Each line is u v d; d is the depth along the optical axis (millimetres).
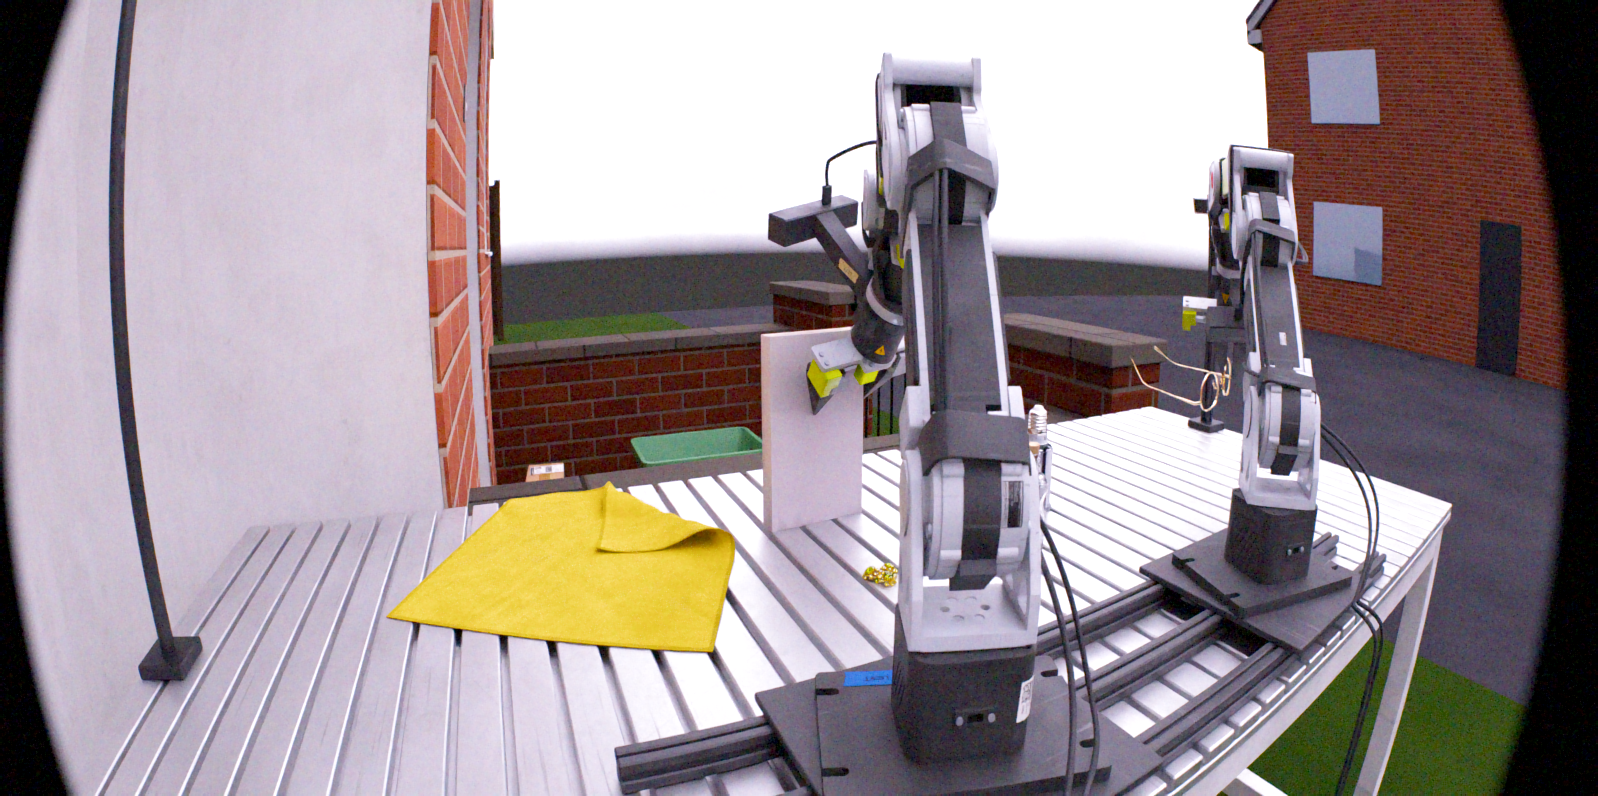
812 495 862
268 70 738
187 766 343
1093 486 957
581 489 1334
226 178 733
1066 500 922
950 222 478
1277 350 590
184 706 405
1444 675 1474
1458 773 1082
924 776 381
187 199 708
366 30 793
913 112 471
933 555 388
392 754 430
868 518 900
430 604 639
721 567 749
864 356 782
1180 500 881
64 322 591
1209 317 792
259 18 716
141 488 424
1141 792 389
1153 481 972
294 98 763
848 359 771
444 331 988
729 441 3339
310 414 834
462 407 1286
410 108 839
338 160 806
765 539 823
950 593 437
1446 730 1250
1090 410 1752
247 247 763
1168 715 426
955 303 448
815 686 477
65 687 507
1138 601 593
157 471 729
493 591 675
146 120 654
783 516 847
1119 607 582
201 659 471
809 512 863
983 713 383
